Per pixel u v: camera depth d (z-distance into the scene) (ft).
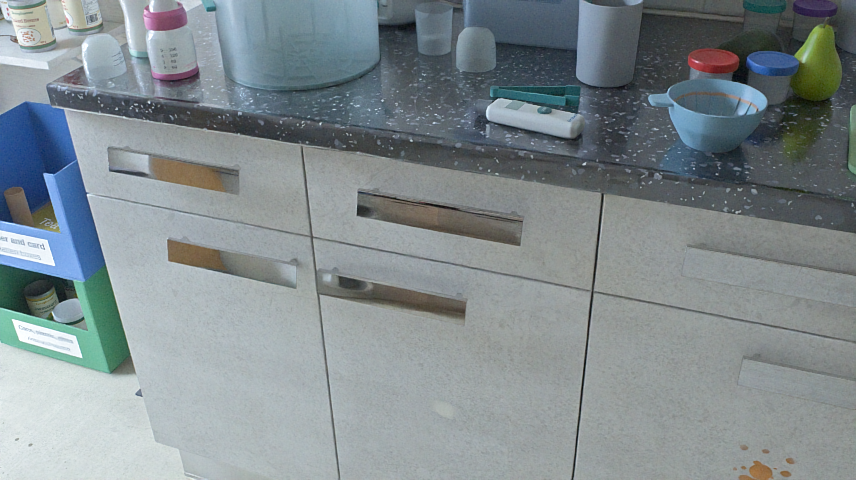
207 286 4.460
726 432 3.719
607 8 3.627
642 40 4.360
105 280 6.443
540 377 3.946
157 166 4.014
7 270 6.969
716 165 3.182
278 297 4.306
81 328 6.951
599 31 3.696
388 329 4.141
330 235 3.961
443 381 4.190
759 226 3.162
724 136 3.172
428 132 3.482
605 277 3.529
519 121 3.454
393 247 3.860
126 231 4.468
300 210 3.948
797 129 3.431
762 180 3.076
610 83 3.816
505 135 3.441
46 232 6.071
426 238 3.764
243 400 4.856
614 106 3.662
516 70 4.042
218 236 4.235
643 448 3.943
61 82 4.057
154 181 4.198
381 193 3.636
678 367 3.631
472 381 4.118
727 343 3.479
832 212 2.964
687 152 3.278
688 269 3.256
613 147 3.328
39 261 6.273
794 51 4.185
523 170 3.331
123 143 4.140
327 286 4.010
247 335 4.547
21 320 6.761
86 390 6.589
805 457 3.634
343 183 3.773
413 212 3.604
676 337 3.555
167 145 4.040
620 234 3.397
